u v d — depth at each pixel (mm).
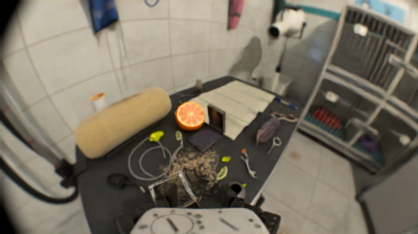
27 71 141
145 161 318
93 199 199
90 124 239
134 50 450
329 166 1026
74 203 412
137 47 453
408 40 328
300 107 646
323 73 923
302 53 1422
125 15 338
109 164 285
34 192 152
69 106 318
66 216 363
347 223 574
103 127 259
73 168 234
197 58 754
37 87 189
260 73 1626
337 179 903
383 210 424
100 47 332
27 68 137
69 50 243
